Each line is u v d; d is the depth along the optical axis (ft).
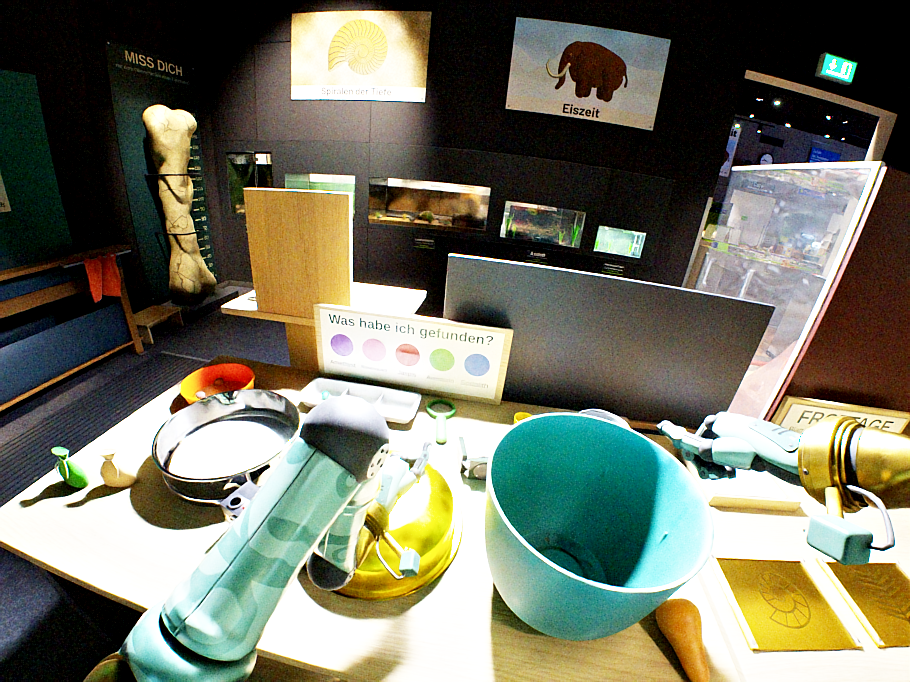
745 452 0.795
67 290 5.736
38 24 4.966
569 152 9.528
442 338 3.033
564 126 9.249
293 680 2.326
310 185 12.310
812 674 1.413
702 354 3.020
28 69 5.064
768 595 1.818
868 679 1.354
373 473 0.879
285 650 1.326
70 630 2.691
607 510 1.929
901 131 7.755
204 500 1.893
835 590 1.834
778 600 1.784
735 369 3.038
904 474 0.489
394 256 11.446
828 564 1.995
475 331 2.970
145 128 7.642
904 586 1.802
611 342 3.082
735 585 1.887
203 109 9.685
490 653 1.423
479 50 8.652
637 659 1.412
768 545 2.170
